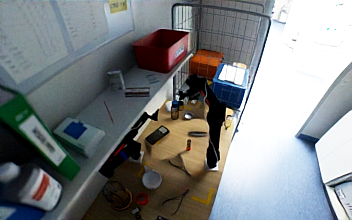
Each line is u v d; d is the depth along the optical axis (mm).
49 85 493
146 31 956
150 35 963
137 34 885
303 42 3240
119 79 734
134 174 1027
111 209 852
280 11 8294
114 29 700
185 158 1114
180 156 1116
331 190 1512
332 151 1605
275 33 6578
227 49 1902
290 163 1937
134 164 1080
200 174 1025
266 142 2218
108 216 820
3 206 274
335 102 1659
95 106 696
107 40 685
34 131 300
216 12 1654
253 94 3048
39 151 320
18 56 370
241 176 1865
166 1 1045
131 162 1091
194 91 1046
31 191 299
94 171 477
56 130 527
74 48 539
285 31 5120
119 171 1039
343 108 1659
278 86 3277
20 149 438
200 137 1245
